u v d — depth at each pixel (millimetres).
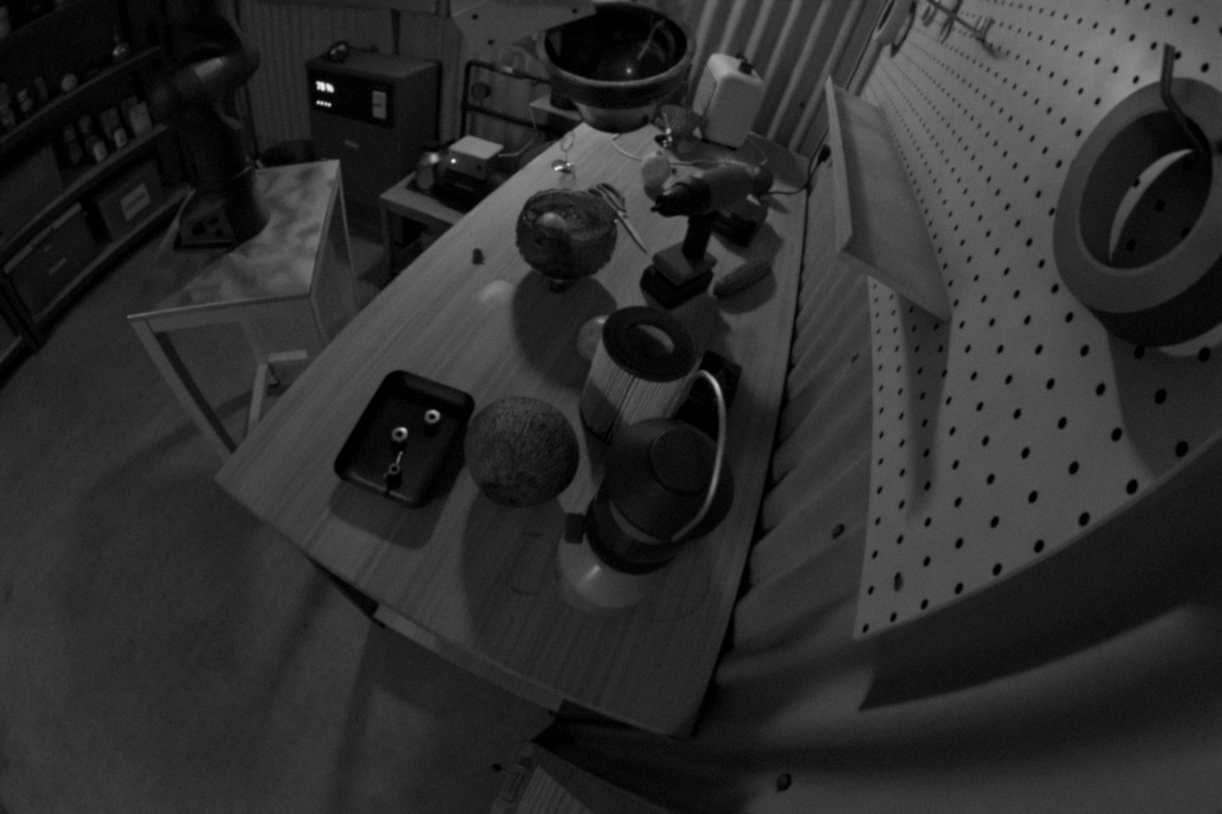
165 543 1128
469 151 1491
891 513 277
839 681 290
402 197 1647
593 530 397
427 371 623
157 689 873
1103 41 135
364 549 474
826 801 215
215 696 929
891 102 587
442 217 1611
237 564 1169
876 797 183
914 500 257
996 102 275
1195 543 81
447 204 1661
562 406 632
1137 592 102
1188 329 80
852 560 346
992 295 243
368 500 507
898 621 216
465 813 927
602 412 579
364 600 963
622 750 645
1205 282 66
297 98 1921
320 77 1516
